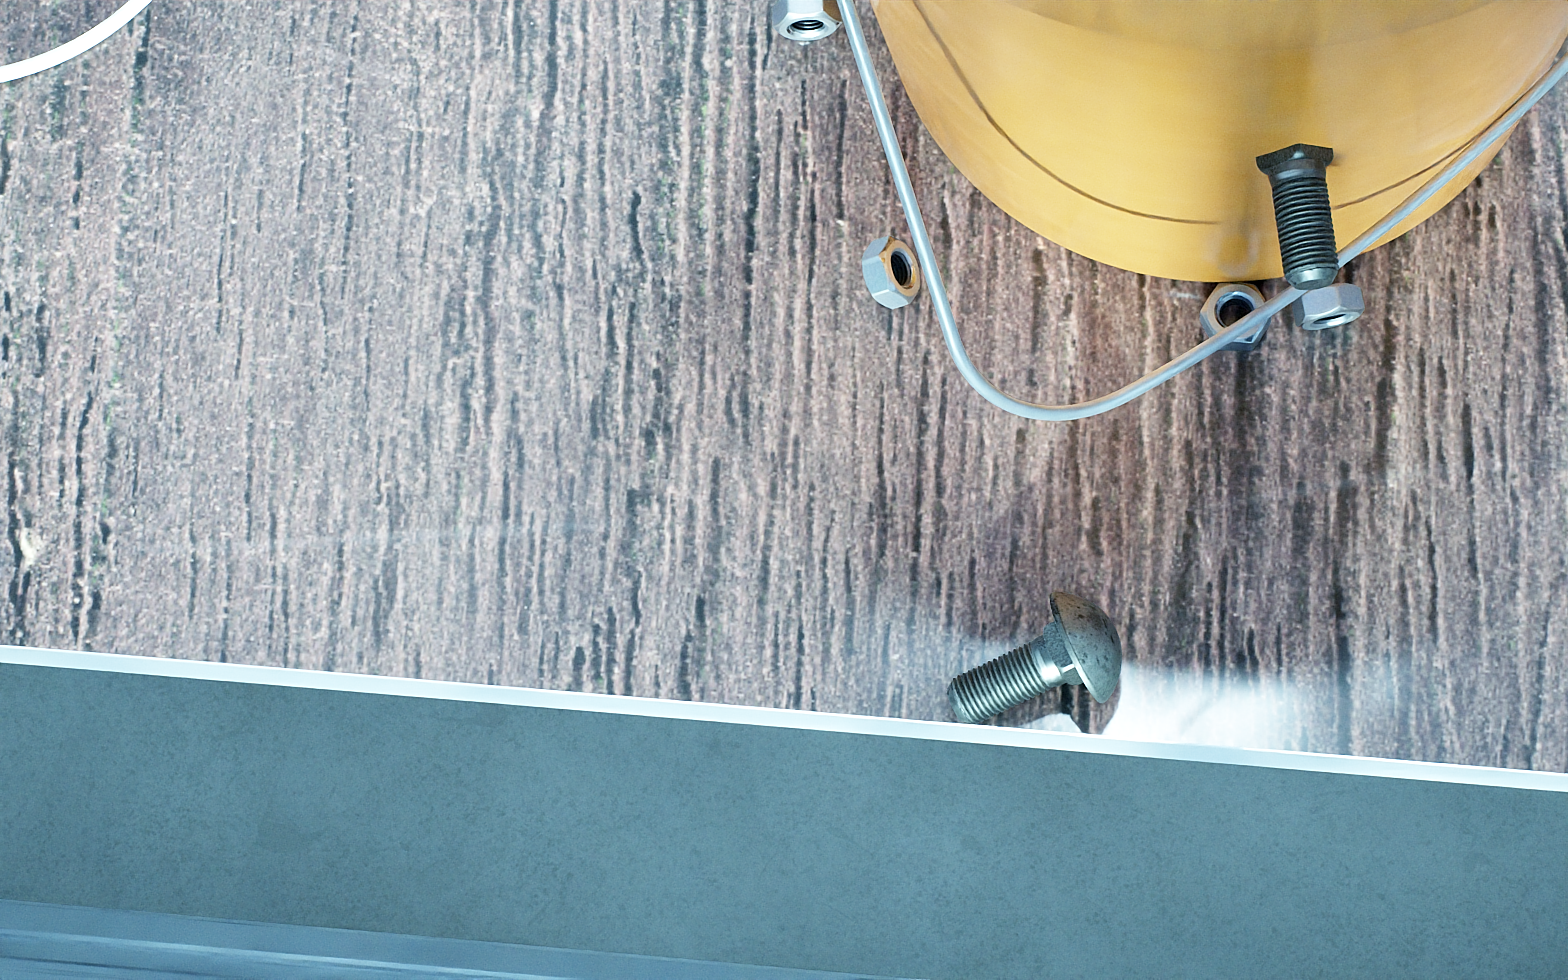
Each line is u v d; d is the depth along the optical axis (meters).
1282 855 1.964
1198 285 1.268
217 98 1.303
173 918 1.760
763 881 1.974
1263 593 1.240
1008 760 1.984
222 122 1.301
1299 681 1.231
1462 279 1.264
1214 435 1.254
